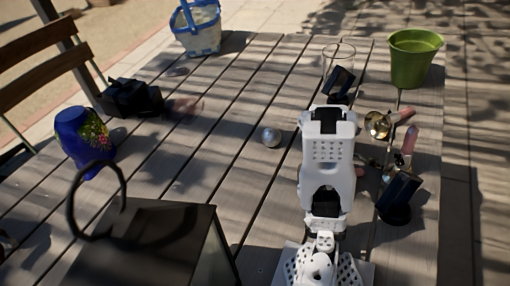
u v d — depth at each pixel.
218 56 1.027
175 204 0.342
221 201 0.602
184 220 0.321
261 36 1.093
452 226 1.300
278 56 0.977
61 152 0.771
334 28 2.734
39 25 3.794
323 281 0.383
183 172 0.670
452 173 1.489
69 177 0.704
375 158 0.597
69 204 0.233
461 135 1.655
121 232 0.276
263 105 0.804
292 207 0.571
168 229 0.306
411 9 2.811
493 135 1.627
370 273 0.454
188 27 0.944
